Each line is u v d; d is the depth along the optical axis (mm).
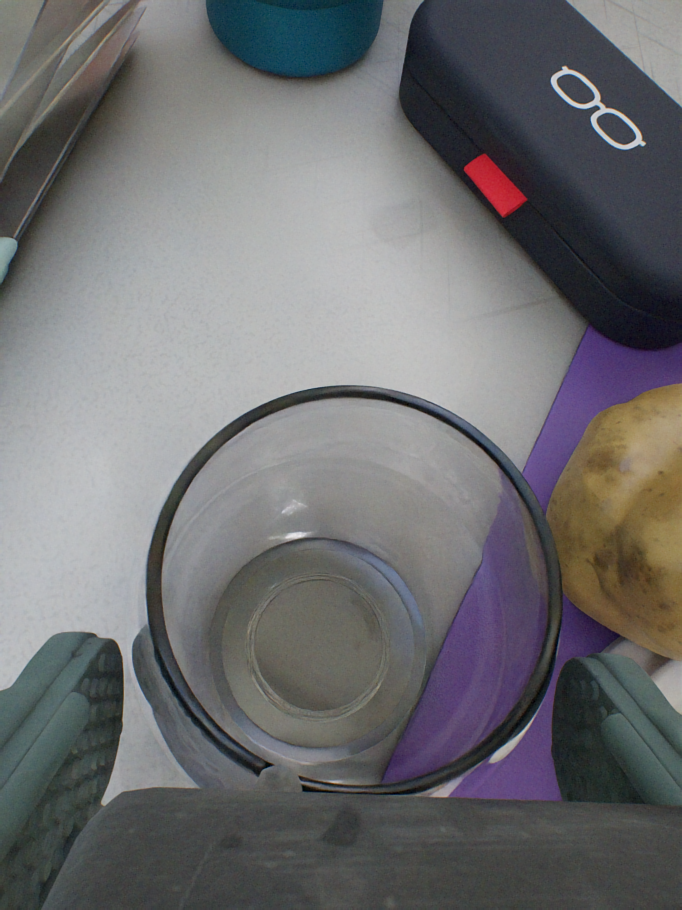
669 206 227
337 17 262
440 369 243
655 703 104
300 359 240
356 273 255
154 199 259
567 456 232
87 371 231
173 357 236
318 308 248
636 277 221
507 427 237
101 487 217
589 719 112
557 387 245
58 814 96
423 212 268
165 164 266
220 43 292
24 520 211
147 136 270
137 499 217
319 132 279
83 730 107
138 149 267
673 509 165
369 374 240
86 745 106
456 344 248
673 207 227
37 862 91
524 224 252
